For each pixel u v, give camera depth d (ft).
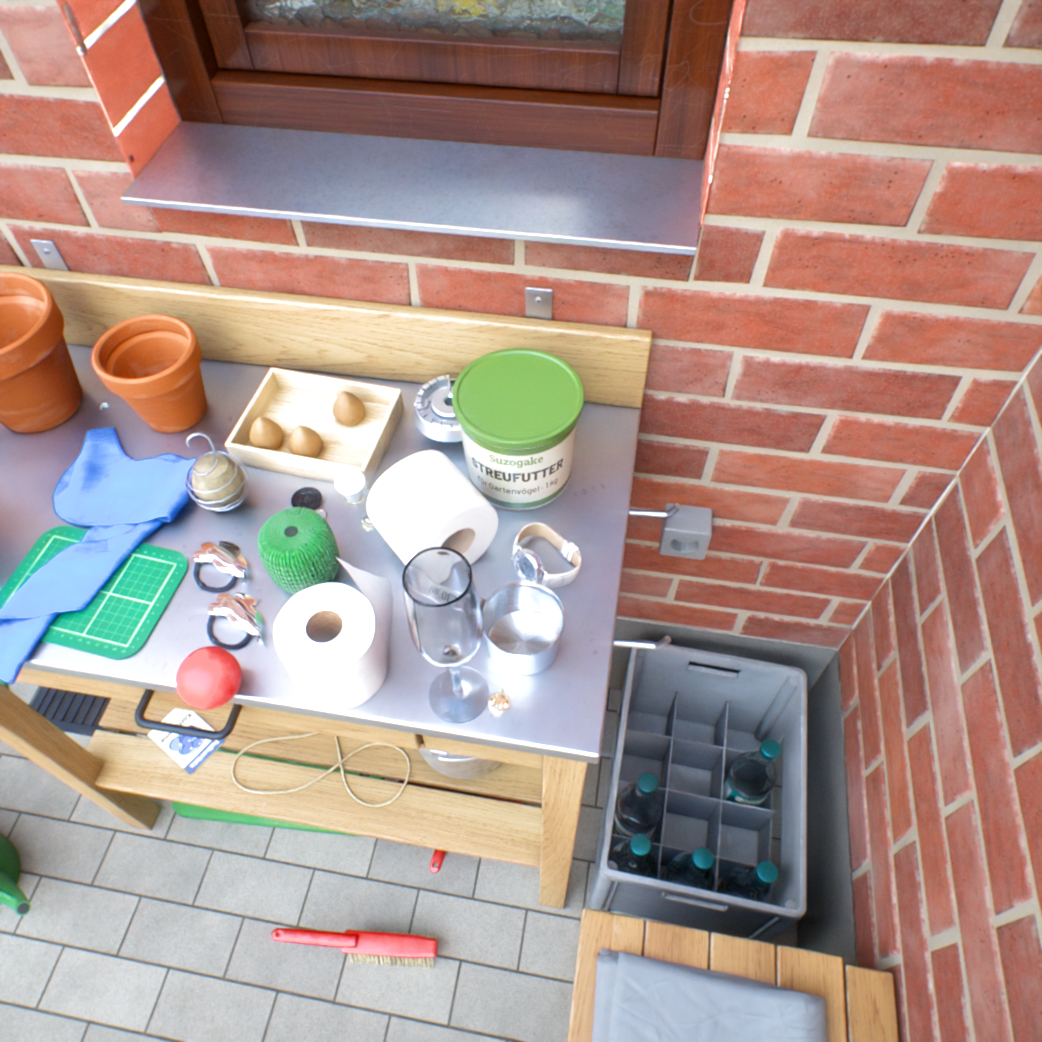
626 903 4.442
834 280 2.672
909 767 3.401
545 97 2.775
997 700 2.743
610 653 2.598
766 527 3.813
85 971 4.609
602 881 4.057
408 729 2.502
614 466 3.049
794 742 4.415
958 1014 2.714
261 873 4.895
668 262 2.730
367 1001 4.490
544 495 2.888
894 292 2.669
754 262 2.677
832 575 4.018
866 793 3.829
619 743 4.305
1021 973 2.376
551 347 3.038
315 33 2.767
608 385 3.144
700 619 4.595
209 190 2.772
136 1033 4.427
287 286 3.116
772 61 2.170
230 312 3.189
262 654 2.624
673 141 2.776
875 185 2.390
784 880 4.161
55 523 2.954
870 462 3.340
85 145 2.770
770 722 4.986
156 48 2.838
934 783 3.132
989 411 3.001
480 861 4.905
